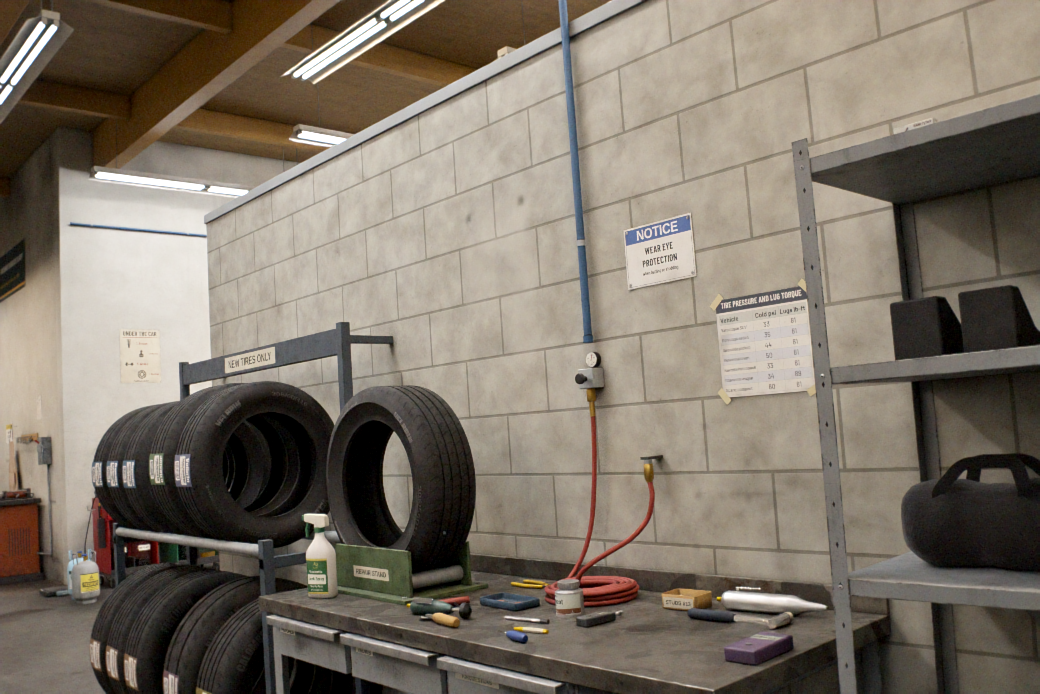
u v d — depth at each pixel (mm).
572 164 2817
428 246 3428
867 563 2129
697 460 2502
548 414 2940
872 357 2127
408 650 2285
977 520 1630
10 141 10112
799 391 2267
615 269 2731
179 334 10460
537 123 2989
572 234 2866
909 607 2051
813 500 2238
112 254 10031
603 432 2762
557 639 2091
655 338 2615
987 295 1620
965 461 1708
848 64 2173
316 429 3642
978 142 1593
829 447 1712
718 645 1929
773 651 1793
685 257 2535
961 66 1971
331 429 3680
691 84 2524
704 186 2491
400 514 3551
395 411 2781
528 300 3015
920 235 2042
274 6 6774
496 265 3136
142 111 8837
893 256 2090
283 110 9870
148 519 3822
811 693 2232
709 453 2472
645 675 1742
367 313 3735
